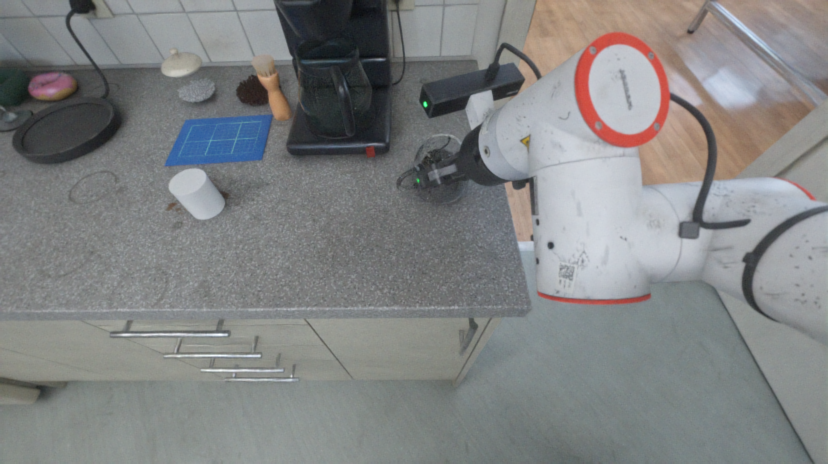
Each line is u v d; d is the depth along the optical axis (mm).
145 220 551
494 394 1210
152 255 513
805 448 1096
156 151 645
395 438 1142
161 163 626
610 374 1237
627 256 231
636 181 237
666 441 1117
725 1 2860
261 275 489
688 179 1755
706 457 1090
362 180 588
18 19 730
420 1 699
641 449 1106
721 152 1859
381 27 583
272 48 781
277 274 489
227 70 799
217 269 496
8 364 926
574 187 238
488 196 560
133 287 483
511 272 480
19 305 472
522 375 1243
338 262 497
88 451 1145
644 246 231
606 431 1137
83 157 641
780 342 1158
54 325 642
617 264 230
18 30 749
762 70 2283
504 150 311
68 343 747
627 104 228
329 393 1226
